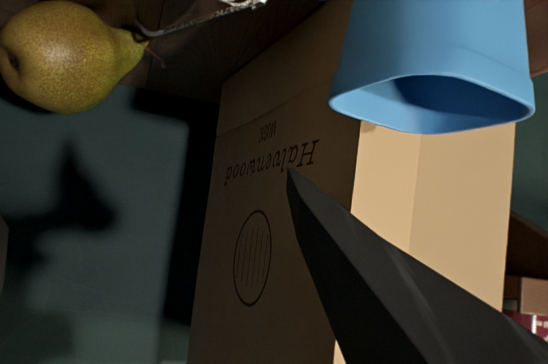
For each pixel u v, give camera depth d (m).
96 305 0.532
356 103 0.221
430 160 0.309
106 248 0.541
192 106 0.584
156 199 0.561
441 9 0.171
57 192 0.535
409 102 0.234
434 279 0.100
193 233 0.568
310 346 0.276
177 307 0.554
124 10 0.381
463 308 0.092
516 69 0.180
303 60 0.346
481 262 0.305
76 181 0.541
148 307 0.546
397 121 0.233
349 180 0.274
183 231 0.565
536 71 0.399
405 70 0.168
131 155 0.559
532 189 0.699
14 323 0.510
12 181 0.524
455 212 0.307
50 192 0.533
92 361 0.525
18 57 0.344
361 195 0.273
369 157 0.278
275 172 0.357
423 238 0.303
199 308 0.451
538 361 0.081
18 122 0.532
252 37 0.400
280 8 0.349
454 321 0.090
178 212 0.566
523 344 0.084
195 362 0.438
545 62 0.380
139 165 0.560
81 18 0.357
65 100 0.363
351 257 0.107
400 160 0.297
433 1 0.172
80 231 0.536
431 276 0.100
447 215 0.306
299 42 0.356
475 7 0.173
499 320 0.089
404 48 0.171
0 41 0.350
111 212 0.547
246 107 0.437
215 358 0.400
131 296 0.543
